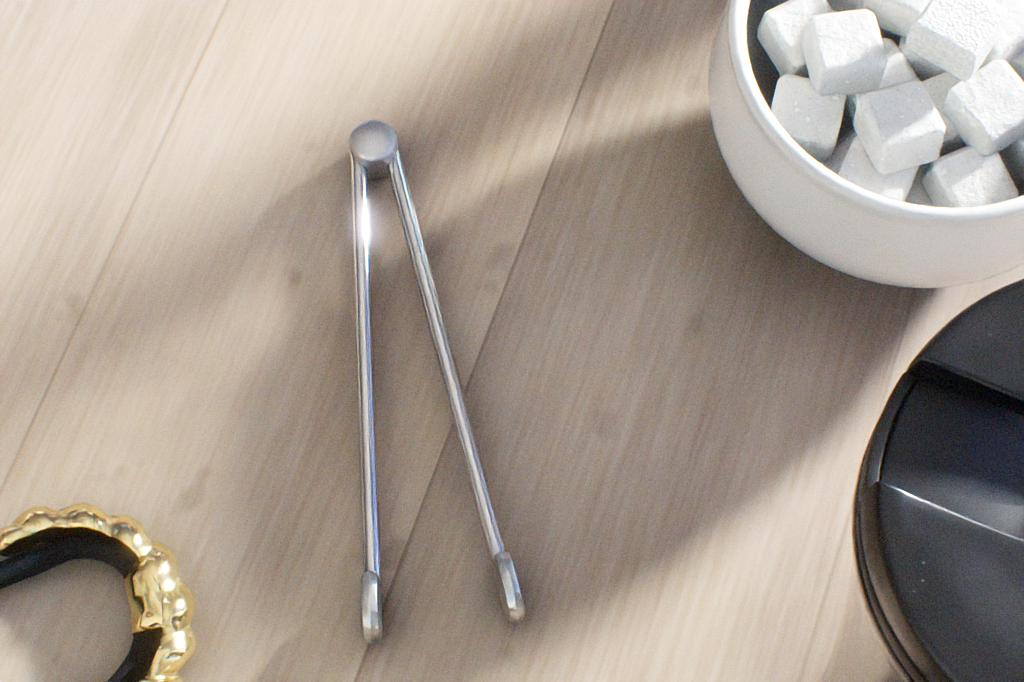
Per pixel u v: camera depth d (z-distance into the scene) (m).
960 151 0.442
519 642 0.444
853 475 0.459
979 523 0.285
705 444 0.461
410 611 0.446
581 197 0.485
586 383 0.467
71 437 0.461
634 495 0.457
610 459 0.460
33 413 0.463
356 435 0.462
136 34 0.501
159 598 0.435
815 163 0.425
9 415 0.463
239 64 0.498
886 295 0.476
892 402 0.296
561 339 0.471
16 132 0.491
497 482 0.458
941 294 0.476
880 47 0.442
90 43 0.500
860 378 0.468
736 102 0.439
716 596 0.448
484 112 0.493
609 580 0.449
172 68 0.498
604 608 0.447
